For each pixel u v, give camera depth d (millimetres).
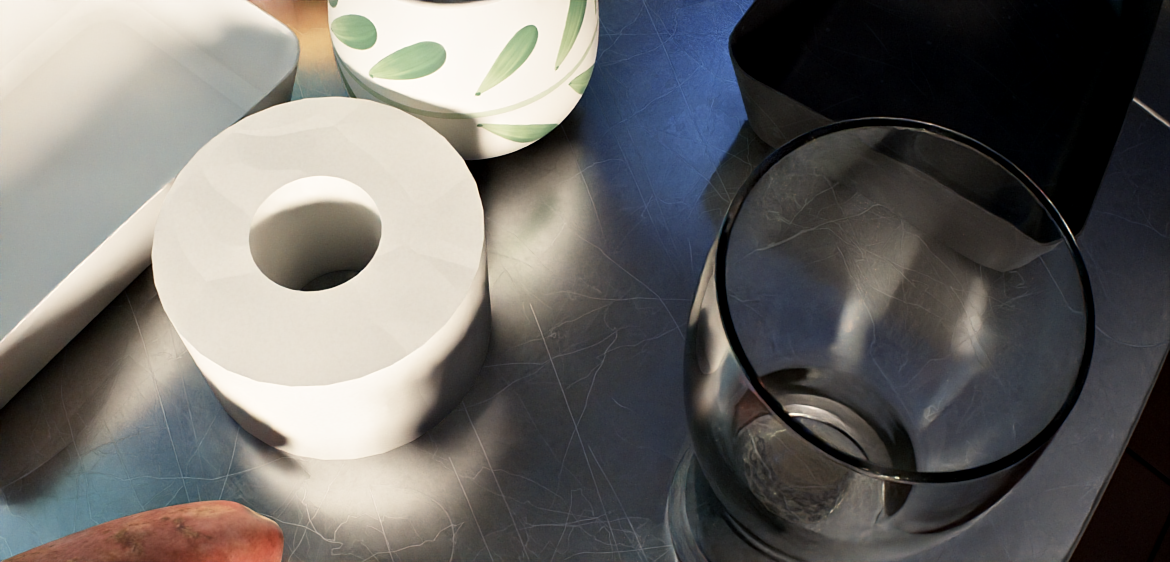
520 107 398
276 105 395
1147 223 410
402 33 375
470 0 463
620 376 407
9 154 472
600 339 413
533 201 439
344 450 396
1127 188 417
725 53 460
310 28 484
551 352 413
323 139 387
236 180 383
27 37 486
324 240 416
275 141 388
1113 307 397
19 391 427
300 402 361
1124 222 411
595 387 406
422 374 368
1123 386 384
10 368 401
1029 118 434
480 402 408
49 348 416
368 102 391
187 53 481
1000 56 447
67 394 424
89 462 412
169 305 366
